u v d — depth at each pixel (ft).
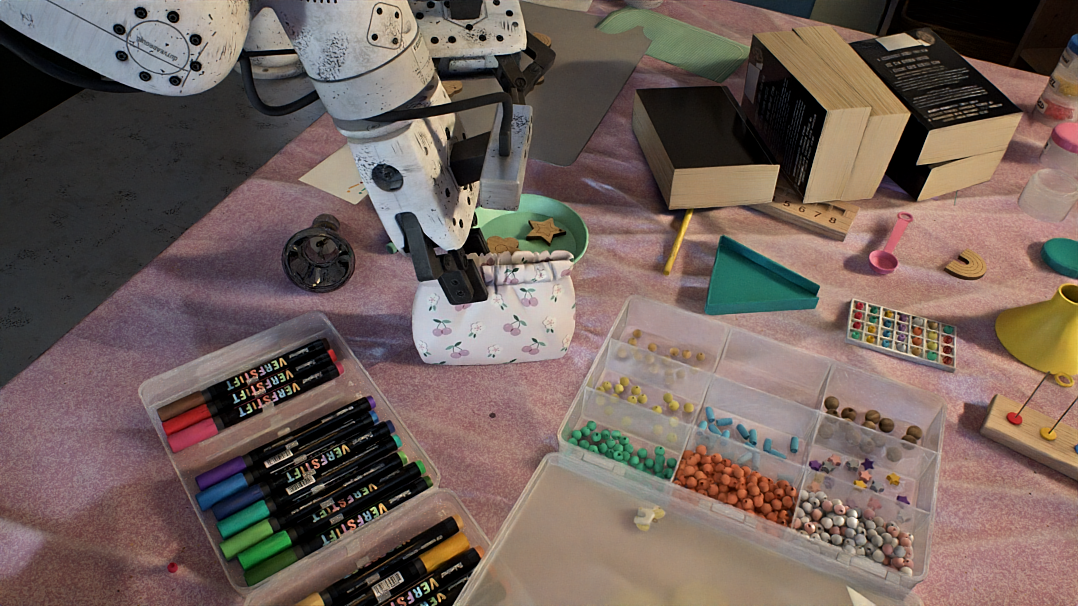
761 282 2.619
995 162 2.996
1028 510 2.098
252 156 3.392
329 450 2.066
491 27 2.302
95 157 3.337
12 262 2.903
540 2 3.843
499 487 2.069
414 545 1.899
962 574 1.967
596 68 3.475
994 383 2.387
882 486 2.092
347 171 2.920
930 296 2.626
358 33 1.600
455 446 2.147
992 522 2.069
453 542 1.905
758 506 1.977
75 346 2.316
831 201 2.877
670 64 3.548
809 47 2.953
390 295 2.513
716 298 2.559
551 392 2.285
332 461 2.060
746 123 2.925
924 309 2.584
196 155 3.378
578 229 2.712
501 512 2.021
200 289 2.491
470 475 2.089
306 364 2.253
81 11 1.353
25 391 2.201
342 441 2.093
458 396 2.260
